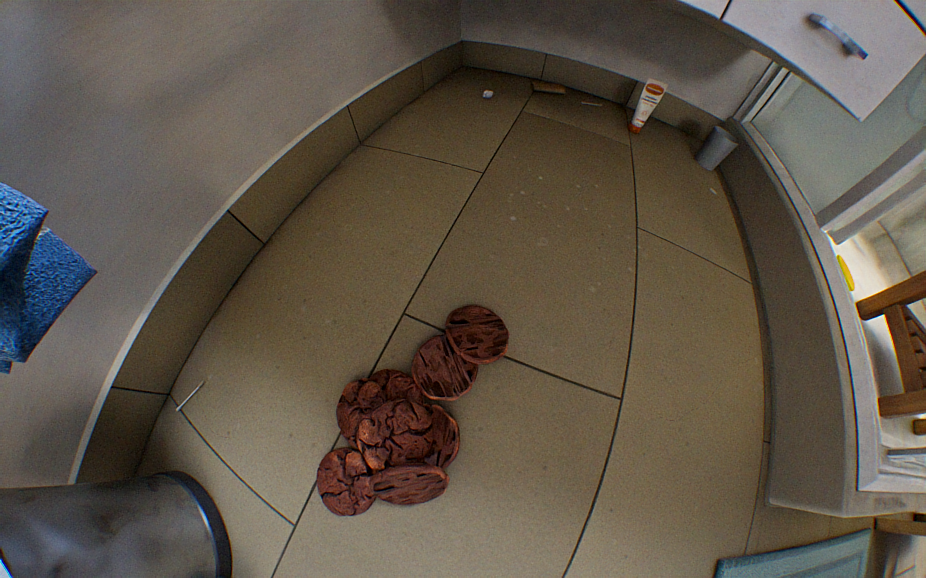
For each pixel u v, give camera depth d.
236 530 0.162
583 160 0.456
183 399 0.230
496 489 0.209
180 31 0.117
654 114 0.590
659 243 0.358
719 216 0.401
